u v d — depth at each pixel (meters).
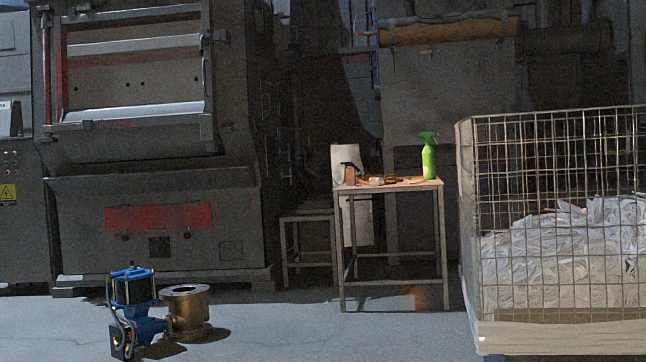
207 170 3.323
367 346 2.408
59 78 3.354
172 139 3.249
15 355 2.577
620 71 3.979
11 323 3.109
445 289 2.843
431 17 3.540
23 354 2.584
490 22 3.497
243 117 3.265
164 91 3.321
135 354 2.490
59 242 3.645
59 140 3.419
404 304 2.997
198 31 3.308
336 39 5.466
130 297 2.490
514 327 1.959
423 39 3.586
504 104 3.783
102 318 3.094
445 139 3.849
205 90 3.166
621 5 3.896
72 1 3.445
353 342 2.467
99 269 3.620
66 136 3.301
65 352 2.575
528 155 5.178
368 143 5.366
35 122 3.446
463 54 3.798
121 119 3.247
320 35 5.486
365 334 2.562
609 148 4.282
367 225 4.814
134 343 2.375
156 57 3.336
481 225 3.135
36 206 3.684
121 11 3.322
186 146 3.267
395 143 3.895
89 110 3.364
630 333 1.897
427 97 3.847
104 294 3.649
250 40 3.376
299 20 4.101
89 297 3.594
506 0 3.740
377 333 2.565
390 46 3.623
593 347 1.923
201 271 3.522
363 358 2.275
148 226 3.507
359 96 5.351
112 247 3.599
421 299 3.071
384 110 3.891
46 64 3.370
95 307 3.338
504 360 1.972
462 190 2.602
